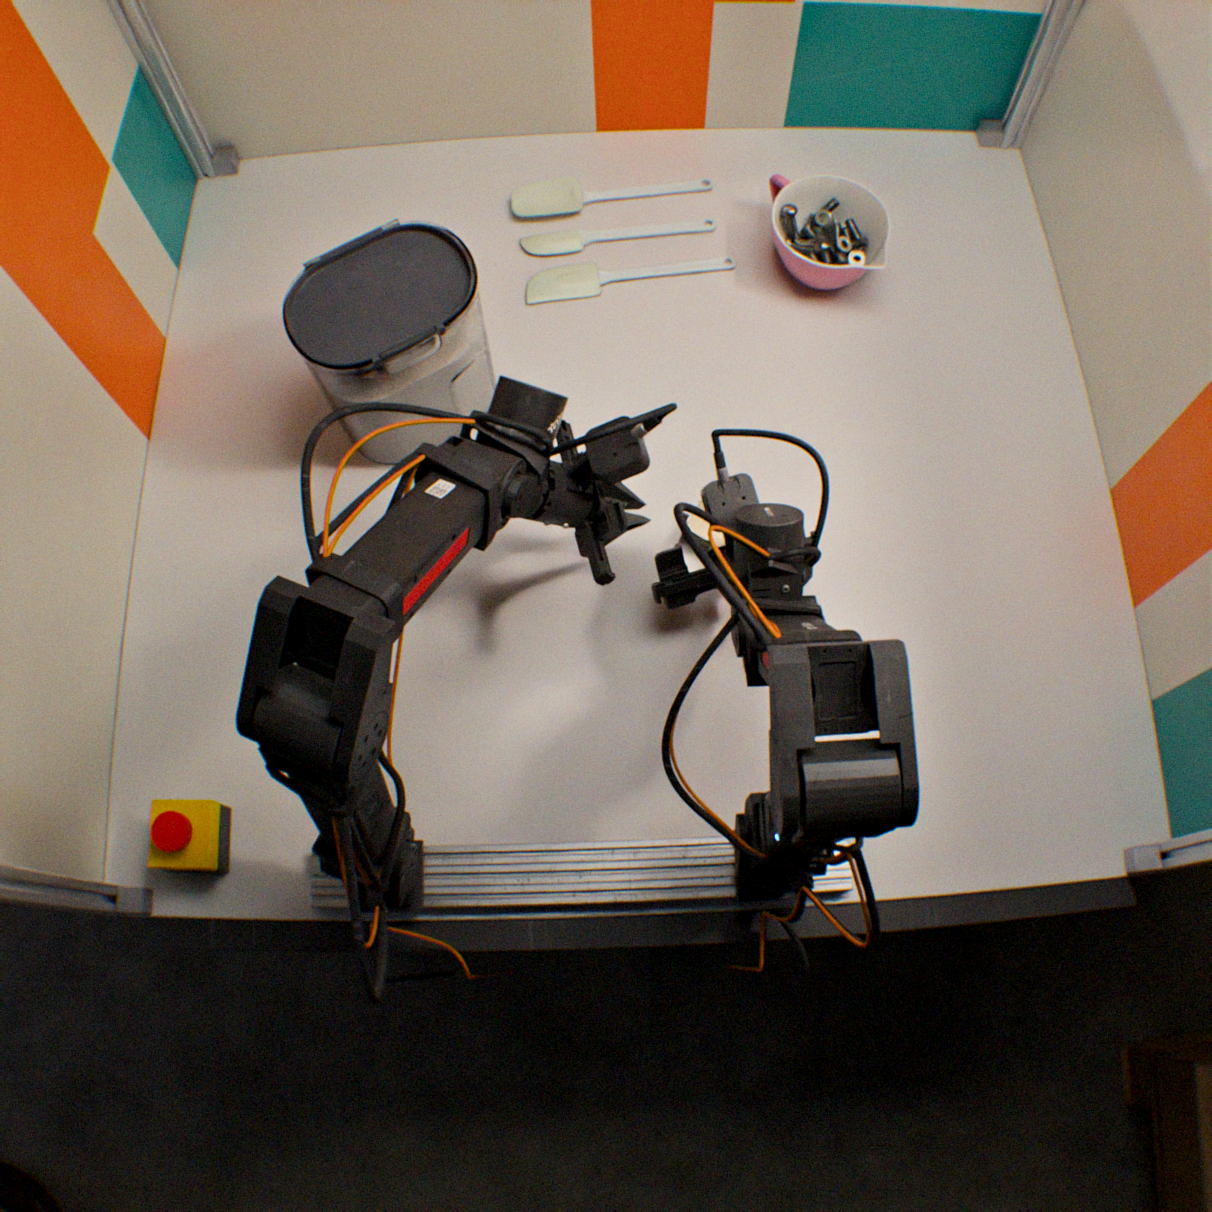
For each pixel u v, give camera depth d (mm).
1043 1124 1547
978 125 1308
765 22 1152
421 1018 1630
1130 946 1639
